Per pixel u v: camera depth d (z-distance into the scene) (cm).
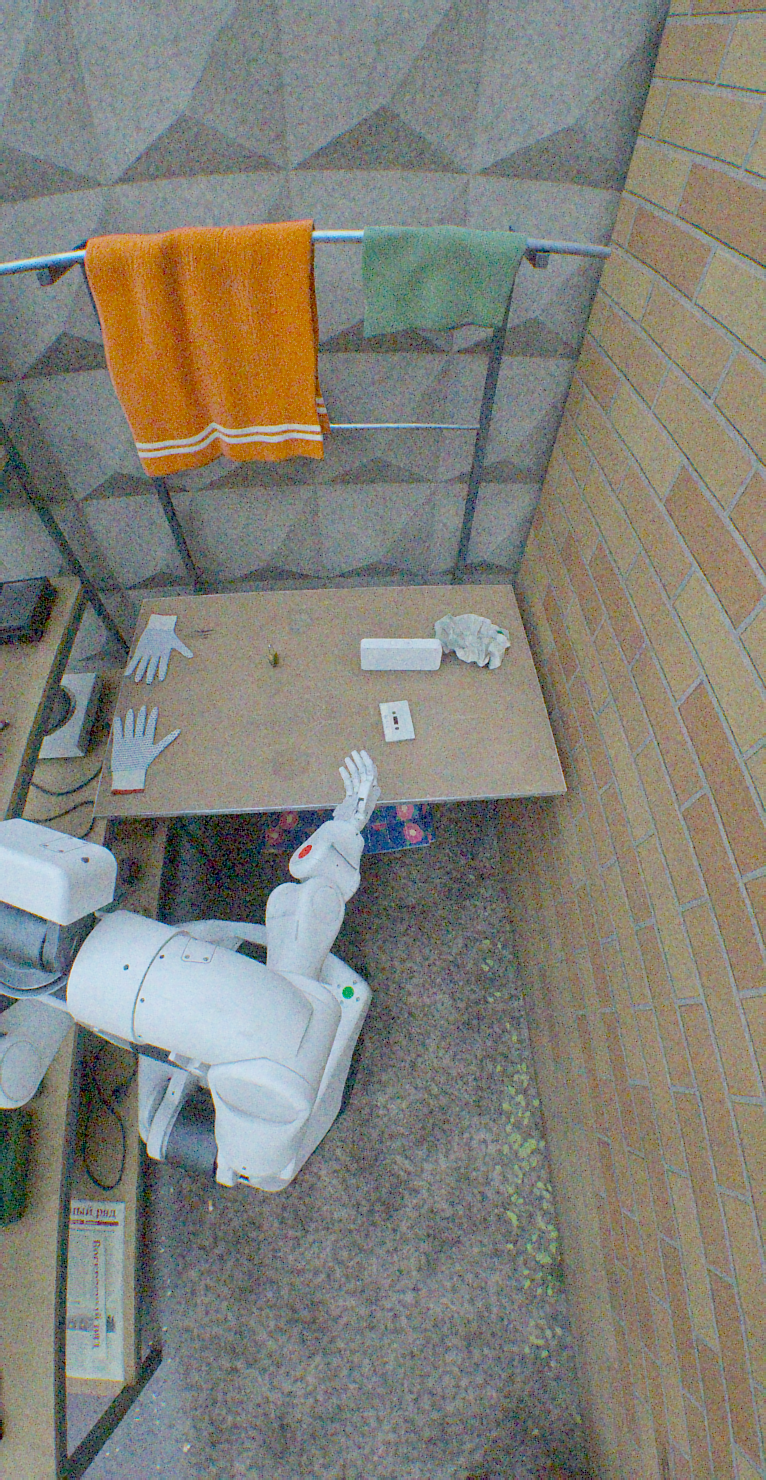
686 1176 67.9
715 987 64.1
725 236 49.4
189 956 40.7
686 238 56.0
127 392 71.7
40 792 123.5
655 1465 64.1
